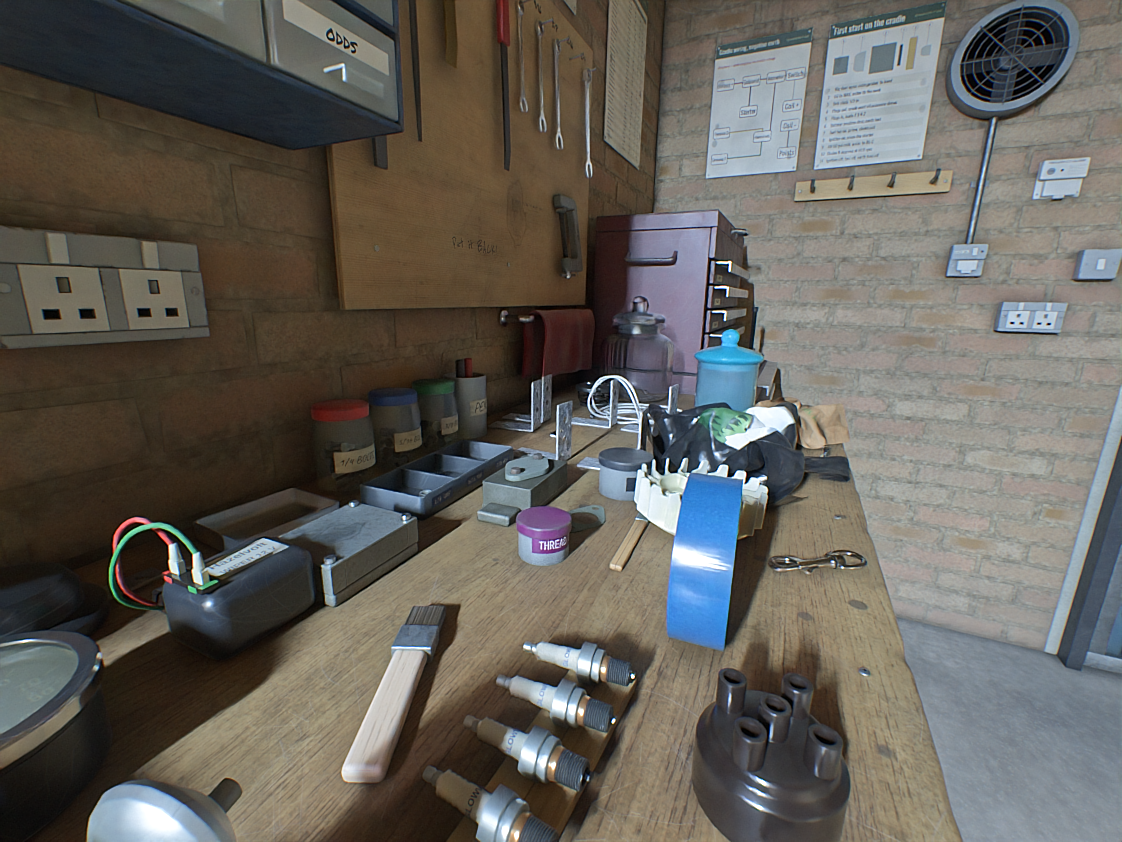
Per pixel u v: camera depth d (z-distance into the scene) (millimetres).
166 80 393
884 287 1671
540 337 1156
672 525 491
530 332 1099
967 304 1587
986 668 1608
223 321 538
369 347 729
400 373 793
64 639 272
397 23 488
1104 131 1380
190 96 425
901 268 1640
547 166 1077
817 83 1635
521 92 930
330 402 626
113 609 387
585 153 1244
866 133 1602
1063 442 1554
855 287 1706
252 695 306
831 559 452
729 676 259
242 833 228
